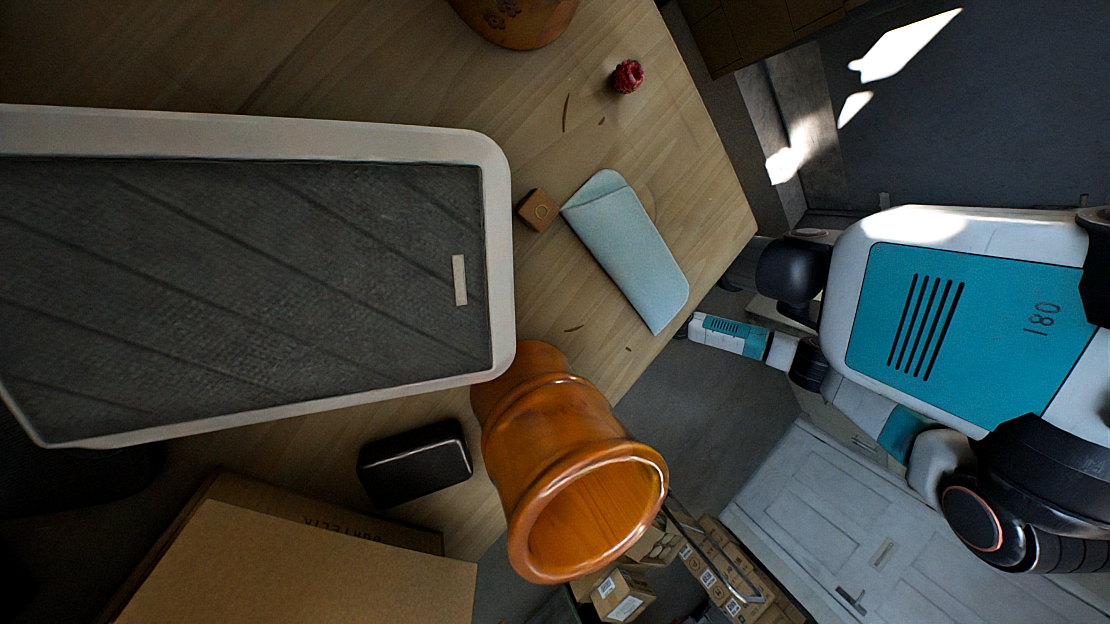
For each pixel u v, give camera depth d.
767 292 0.483
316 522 0.216
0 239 0.077
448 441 0.238
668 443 1.951
